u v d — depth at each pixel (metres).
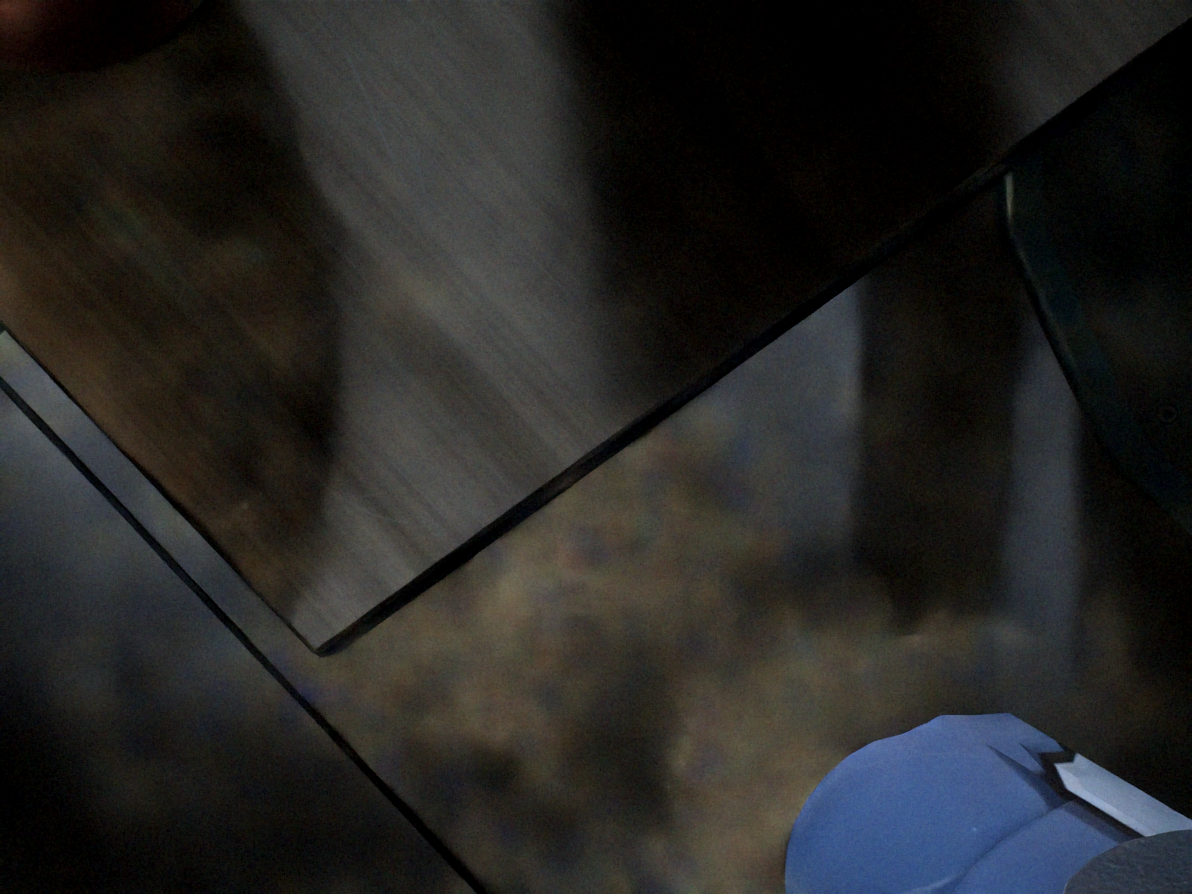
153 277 0.532
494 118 0.498
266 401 0.536
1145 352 0.976
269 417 0.537
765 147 0.486
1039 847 0.106
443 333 0.519
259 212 0.519
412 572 0.543
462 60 0.495
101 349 0.541
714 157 0.490
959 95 0.473
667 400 0.512
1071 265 0.970
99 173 0.525
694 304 0.502
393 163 0.507
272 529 0.548
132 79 0.515
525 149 0.499
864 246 0.489
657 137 0.491
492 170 0.503
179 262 0.529
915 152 0.479
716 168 0.490
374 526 0.541
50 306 0.541
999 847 0.108
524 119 0.497
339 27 0.499
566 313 0.510
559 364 0.515
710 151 0.489
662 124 0.490
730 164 0.489
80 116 0.522
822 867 0.113
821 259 0.492
